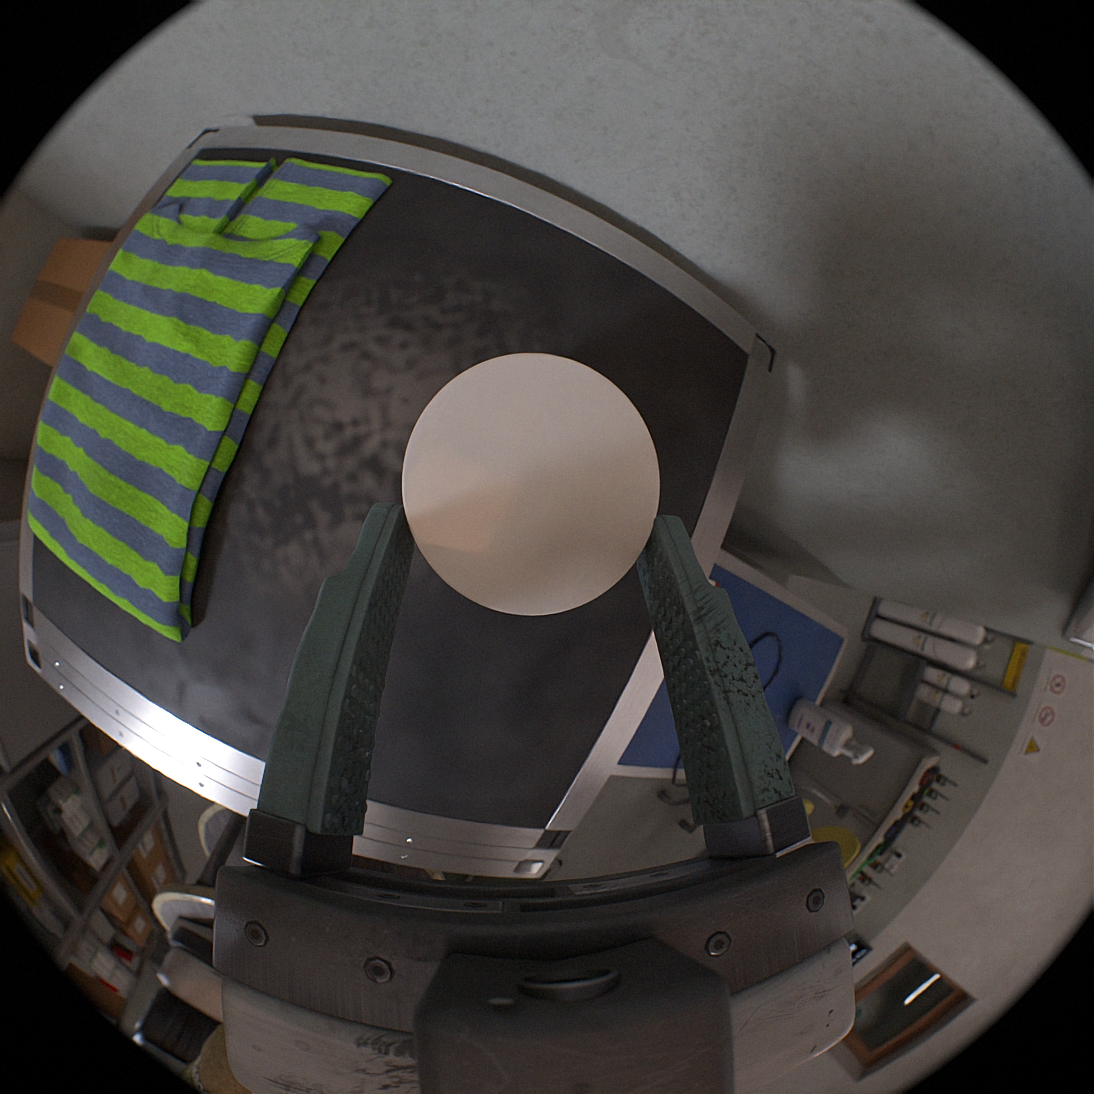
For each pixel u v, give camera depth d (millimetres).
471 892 56
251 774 165
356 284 150
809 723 700
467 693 201
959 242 68
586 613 214
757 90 65
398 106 120
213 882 222
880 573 662
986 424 156
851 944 778
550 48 72
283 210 120
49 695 261
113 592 109
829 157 81
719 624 86
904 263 111
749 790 57
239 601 156
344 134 119
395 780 195
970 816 721
